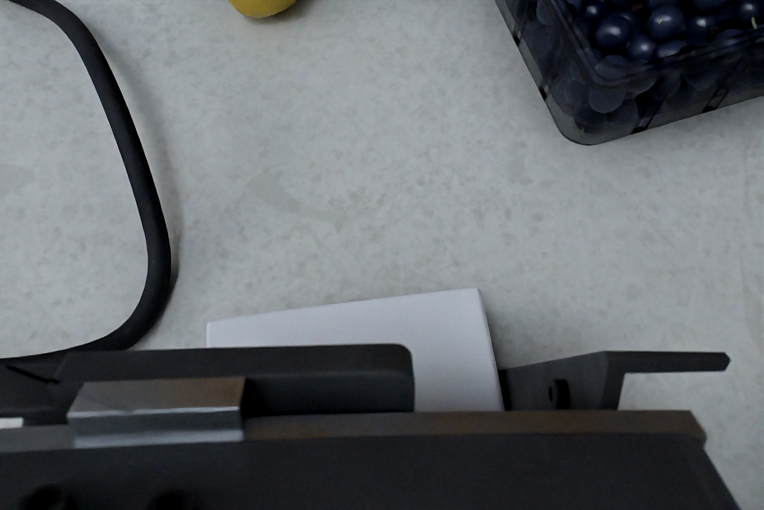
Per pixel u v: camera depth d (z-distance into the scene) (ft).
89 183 0.806
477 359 0.630
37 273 0.761
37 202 0.796
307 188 0.801
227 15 0.905
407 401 0.343
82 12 0.907
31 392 0.347
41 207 0.794
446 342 0.637
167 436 0.320
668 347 0.720
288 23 0.899
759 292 0.743
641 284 0.748
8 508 0.289
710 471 0.303
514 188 0.797
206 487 0.294
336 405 0.343
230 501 0.288
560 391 0.437
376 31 0.892
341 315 0.649
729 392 0.701
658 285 0.747
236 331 0.644
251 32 0.893
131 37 0.891
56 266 0.764
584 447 0.312
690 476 0.300
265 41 0.888
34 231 0.782
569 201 0.790
